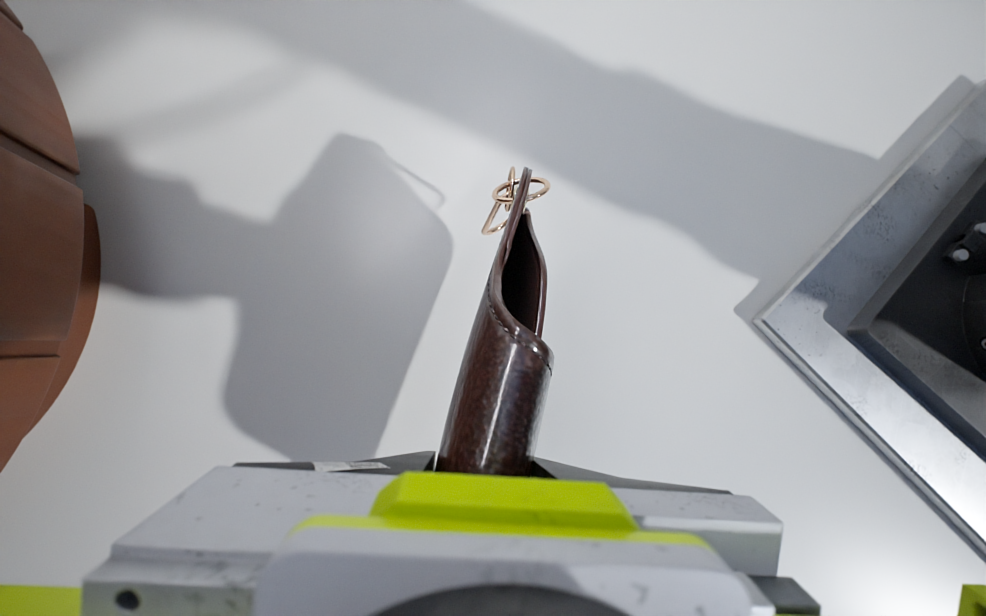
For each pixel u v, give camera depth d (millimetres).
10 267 170
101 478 261
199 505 80
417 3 294
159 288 272
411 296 278
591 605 53
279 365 271
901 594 275
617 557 57
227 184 279
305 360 272
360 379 272
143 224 274
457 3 295
